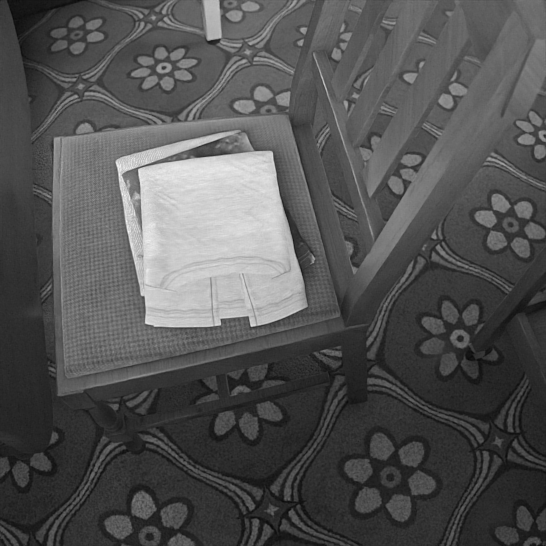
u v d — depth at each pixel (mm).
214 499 1081
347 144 719
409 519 1064
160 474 1101
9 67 1077
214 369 782
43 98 1529
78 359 728
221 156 807
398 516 1067
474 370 1200
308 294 769
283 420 1153
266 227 776
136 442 1060
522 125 1503
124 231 804
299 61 836
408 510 1072
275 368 1200
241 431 1142
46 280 1283
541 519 1055
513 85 405
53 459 1106
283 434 1140
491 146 473
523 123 1506
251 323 750
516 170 1433
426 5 535
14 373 783
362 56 684
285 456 1121
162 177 790
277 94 1530
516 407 1163
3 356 756
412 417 1156
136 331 742
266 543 1045
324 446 1130
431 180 517
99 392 757
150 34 1640
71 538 1037
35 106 1516
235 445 1129
